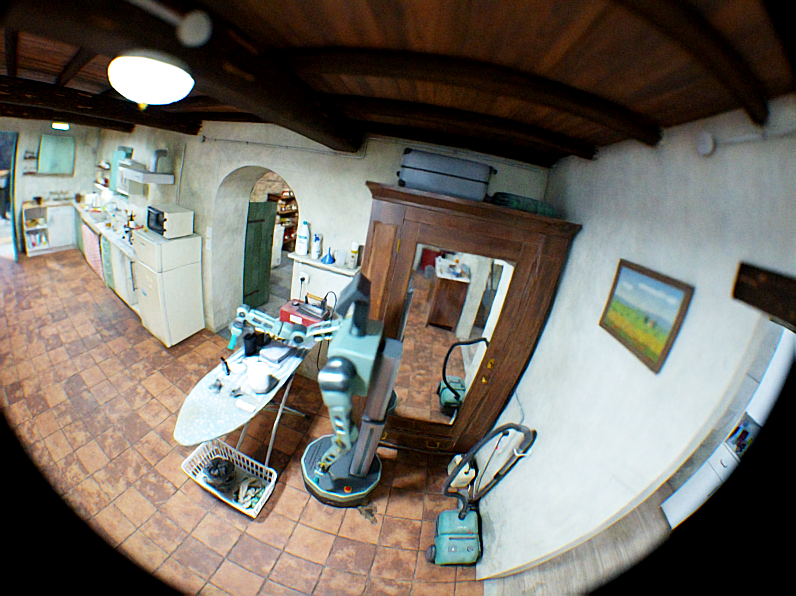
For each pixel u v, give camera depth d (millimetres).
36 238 1472
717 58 122
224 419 742
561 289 1187
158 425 938
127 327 1698
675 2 127
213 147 2159
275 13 544
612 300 730
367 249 1344
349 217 1944
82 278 1876
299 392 1908
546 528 325
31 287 944
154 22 281
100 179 2627
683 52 221
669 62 280
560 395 838
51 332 825
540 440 791
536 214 1249
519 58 585
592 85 556
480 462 1208
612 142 891
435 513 858
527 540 335
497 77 664
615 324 667
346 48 746
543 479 585
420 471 1244
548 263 1174
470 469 1109
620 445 355
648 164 648
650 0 152
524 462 793
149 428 860
